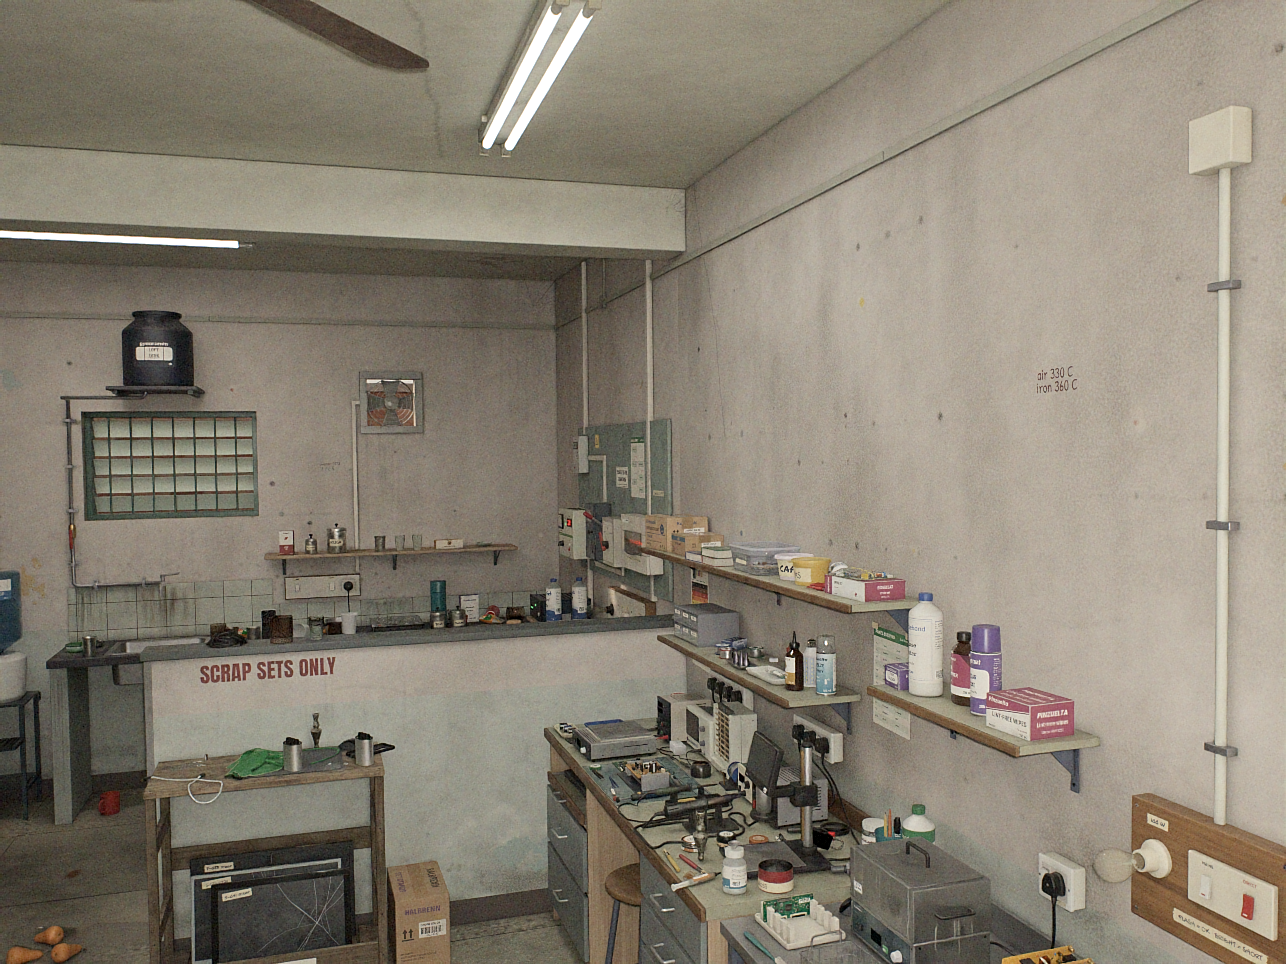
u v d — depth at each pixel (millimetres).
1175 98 1871
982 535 2442
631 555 4775
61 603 5758
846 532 3061
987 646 2243
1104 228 2046
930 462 2639
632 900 3203
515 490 6502
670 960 2707
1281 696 1694
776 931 2408
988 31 2376
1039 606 2256
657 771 3429
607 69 2929
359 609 6229
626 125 3435
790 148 3352
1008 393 2339
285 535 5929
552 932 4071
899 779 2813
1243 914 1692
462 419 6390
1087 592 2115
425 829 4092
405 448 6293
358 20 2575
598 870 3640
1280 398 1684
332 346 6148
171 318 5625
